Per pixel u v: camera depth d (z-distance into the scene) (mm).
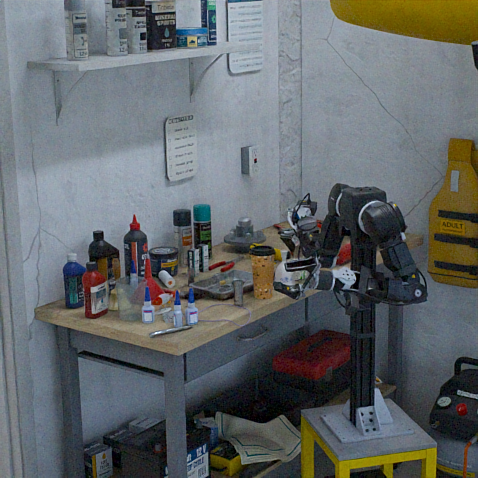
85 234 3532
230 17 3971
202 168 3983
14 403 3394
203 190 4006
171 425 3194
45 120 3321
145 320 3214
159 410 3973
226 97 4041
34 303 3390
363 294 2999
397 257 3053
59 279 3464
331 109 4375
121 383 3779
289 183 4469
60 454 3579
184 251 3797
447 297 4237
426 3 3286
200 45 3599
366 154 4321
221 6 3942
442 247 4086
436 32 3367
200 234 3858
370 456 3224
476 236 3995
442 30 3331
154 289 3412
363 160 4335
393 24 3487
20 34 3194
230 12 3967
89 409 3664
